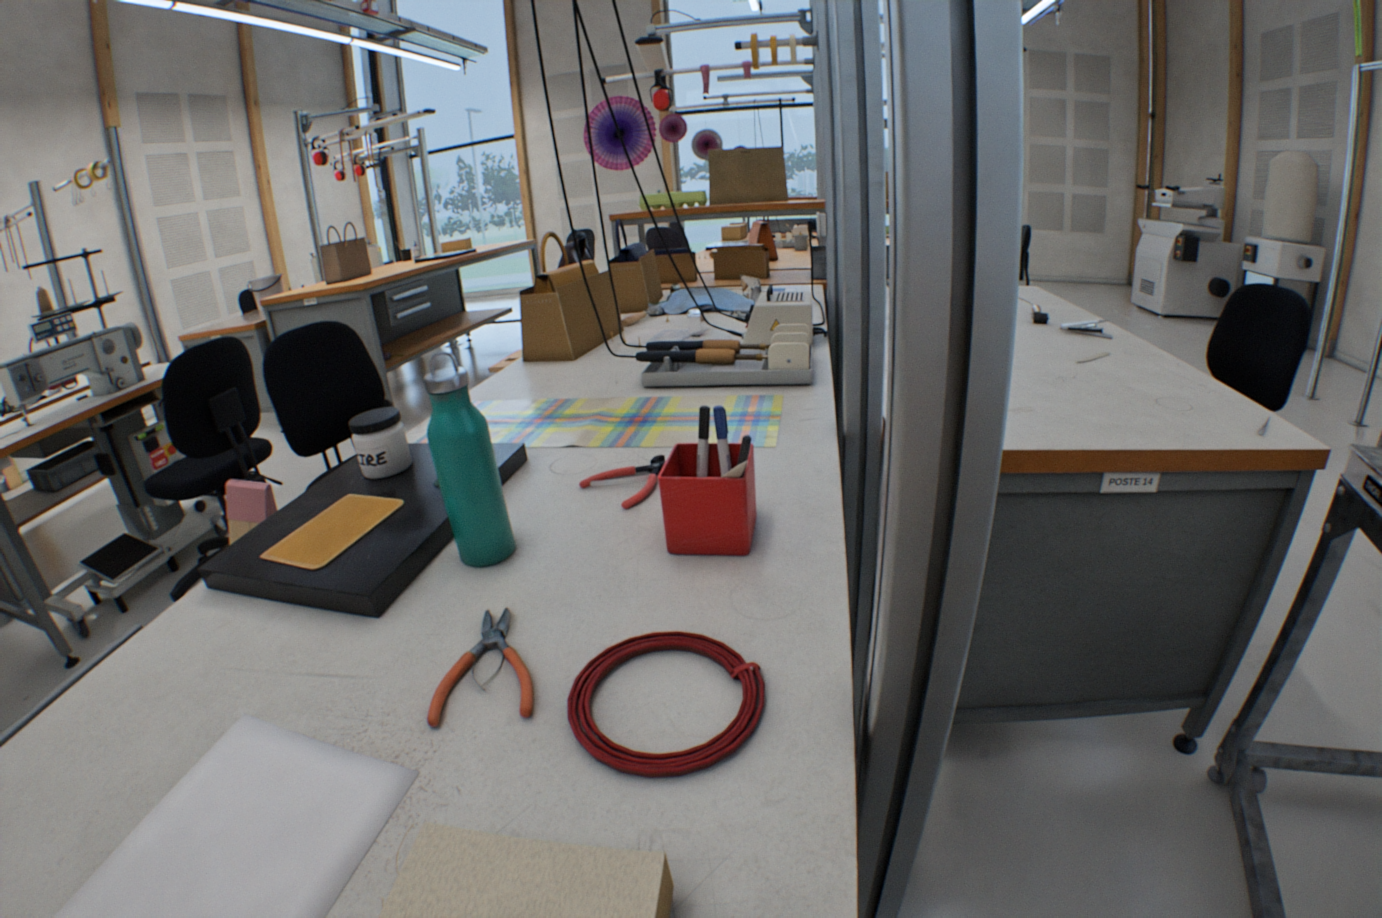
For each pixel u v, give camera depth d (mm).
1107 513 900
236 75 4710
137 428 1883
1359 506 666
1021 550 950
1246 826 785
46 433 1389
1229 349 1572
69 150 3171
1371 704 1029
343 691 469
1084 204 6762
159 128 3976
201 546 1967
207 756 383
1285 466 788
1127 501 887
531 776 396
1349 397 2970
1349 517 690
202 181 4567
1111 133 6327
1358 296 3465
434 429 594
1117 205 6673
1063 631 1004
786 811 363
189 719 418
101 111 3374
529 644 533
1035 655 1034
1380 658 1146
